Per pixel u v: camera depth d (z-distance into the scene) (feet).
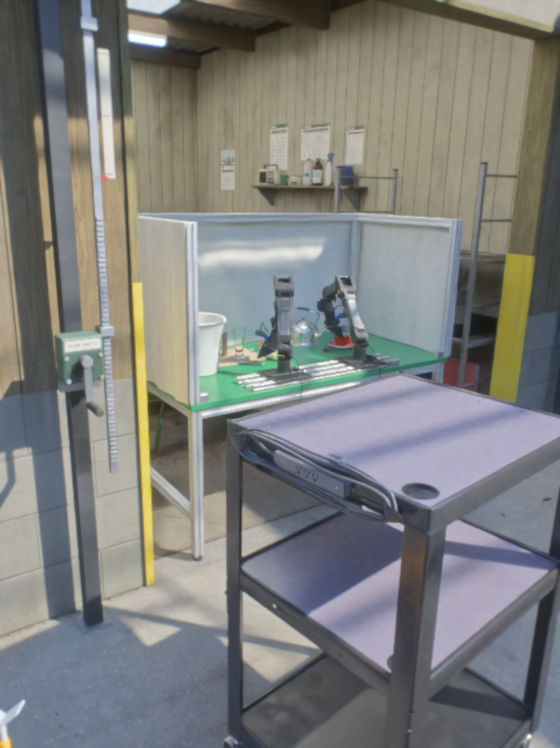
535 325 12.196
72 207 6.251
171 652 7.208
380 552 5.350
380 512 3.743
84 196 6.708
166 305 8.336
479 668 7.069
